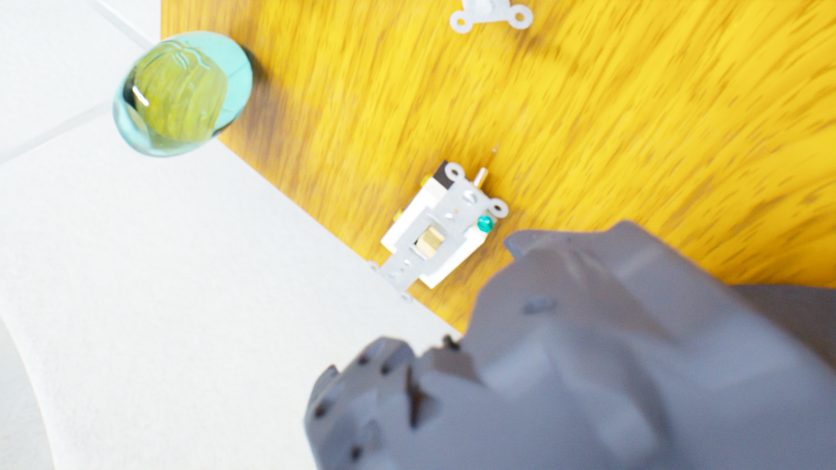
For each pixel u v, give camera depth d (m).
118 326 0.277
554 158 0.191
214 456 0.244
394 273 0.232
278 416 0.258
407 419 0.054
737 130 0.149
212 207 0.365
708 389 0.051
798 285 0.156
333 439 0.066
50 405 0.252
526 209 0.206
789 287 0.155
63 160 0.368
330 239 0.363
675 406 0.051
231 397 0.260
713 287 0.057
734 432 0.051
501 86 0.195
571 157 0.186
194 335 0.281
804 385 0.051
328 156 0.274
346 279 0.337
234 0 0.281
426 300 0.263
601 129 0.176
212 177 0.389
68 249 0.309
